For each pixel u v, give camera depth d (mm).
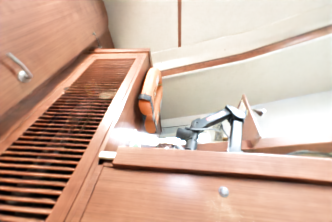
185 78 1388
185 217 328
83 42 931
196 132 746
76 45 873
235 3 1108
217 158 409
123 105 615
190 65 1350
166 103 1656
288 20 1129
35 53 641
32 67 629
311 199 339
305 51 1117
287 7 1084
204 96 1531
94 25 1038
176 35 1328
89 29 986
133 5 1212
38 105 652
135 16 1267
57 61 747
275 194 349
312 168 374
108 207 352
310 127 1109
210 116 790
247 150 1000
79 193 380
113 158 434
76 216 345
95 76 806
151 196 363
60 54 764
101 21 1122
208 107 1645
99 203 360
